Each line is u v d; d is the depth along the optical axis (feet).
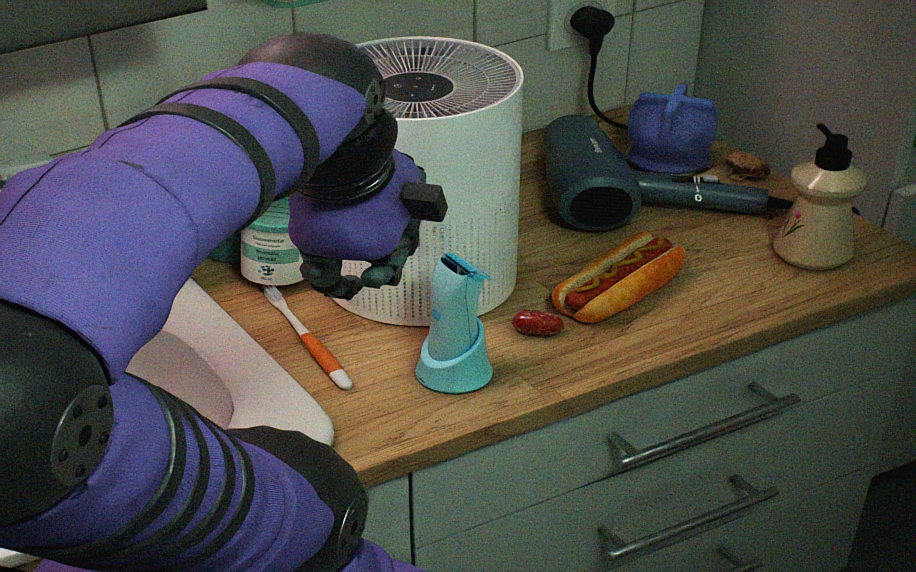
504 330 4.753
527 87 5.729
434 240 4.536
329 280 3.113
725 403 4.954
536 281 4.982
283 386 4.445
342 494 2.732
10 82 4.695
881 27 5.140
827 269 4.976
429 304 4.711
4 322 1.658
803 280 4.932
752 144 5.978
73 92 4.823
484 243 4.617
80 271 1.761
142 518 1.923
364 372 4.592
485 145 4.355
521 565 4.995
